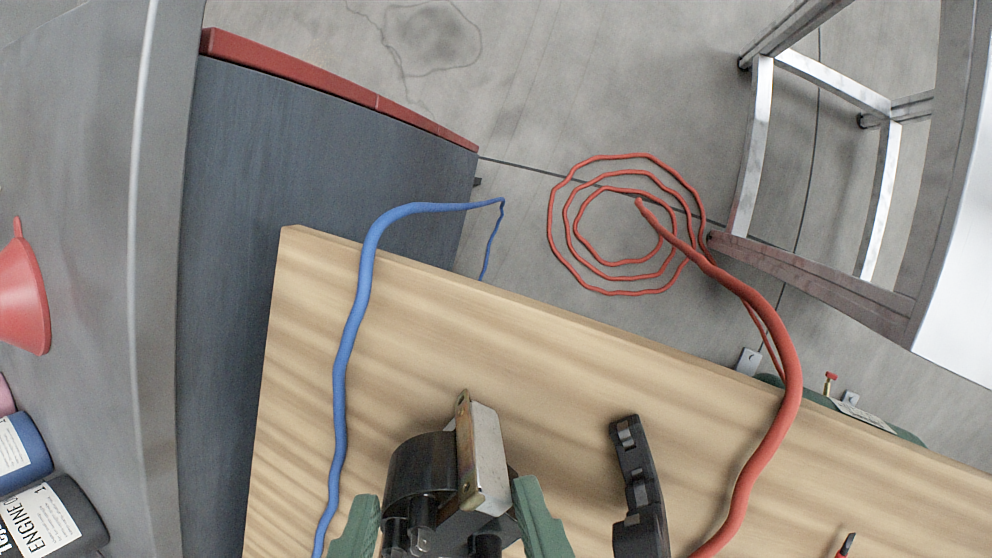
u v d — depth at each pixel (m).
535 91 0.791
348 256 0.237
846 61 0.284
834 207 0.388
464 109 0.897
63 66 0.221
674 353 0.146
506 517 0.158
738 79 0.501
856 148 0.318
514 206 0.872
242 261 0.289
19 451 0.389
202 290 0.264
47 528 0.303
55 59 0.229
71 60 0.213
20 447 0.393
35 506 0.318
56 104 0.233
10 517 0.294
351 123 0.353
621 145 0.704
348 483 0.268
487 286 0.204
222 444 0.337
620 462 0.149
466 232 0.952
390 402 0.237
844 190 0.362
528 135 0.822
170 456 0.267
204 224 0.247
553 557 0.099
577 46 0.711
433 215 0.646
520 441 0.192
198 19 0.182
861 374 0.340
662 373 0.145
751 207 0.465
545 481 0.185
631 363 0.154
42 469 0.403
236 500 0.390
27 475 0.386
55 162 0.243
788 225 0.482
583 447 0.171
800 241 0.464
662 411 0.145
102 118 0.195
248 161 0.262
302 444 0.287
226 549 0.408
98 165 0.204
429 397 0.221
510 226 0.886
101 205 0.208
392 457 0.205
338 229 0.392
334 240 0.248
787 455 0.098
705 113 0.572
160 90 0.180
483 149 0.891
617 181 0.724
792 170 0.456
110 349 0.232
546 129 0.796
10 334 0.289
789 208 0.475
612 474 0.162
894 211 0.259
